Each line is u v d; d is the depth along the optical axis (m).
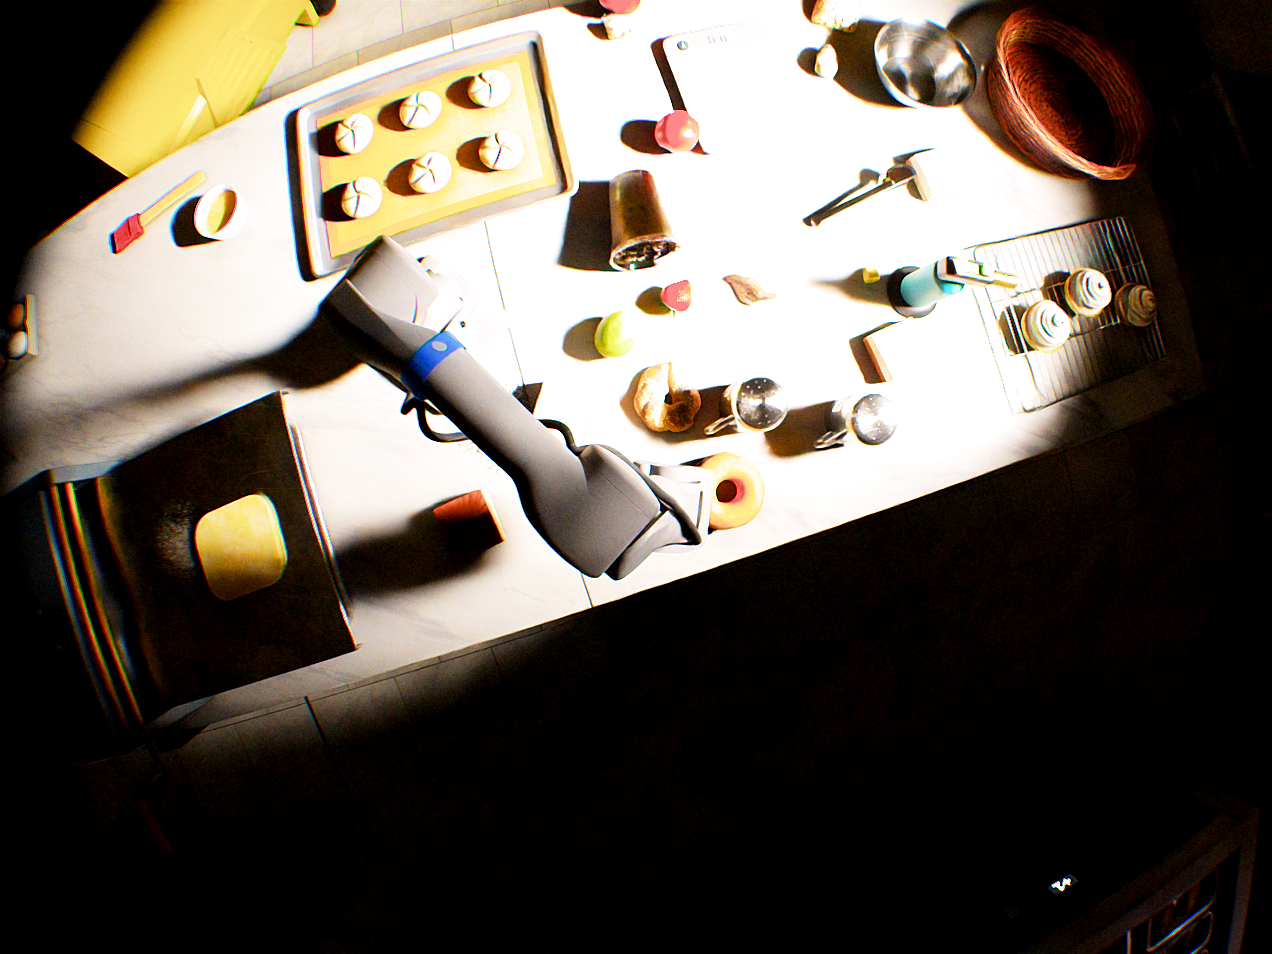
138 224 0.684
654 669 1.848
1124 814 1.593
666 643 1.853
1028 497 2.125
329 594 0.731
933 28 0.953
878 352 0.993
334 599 0.733
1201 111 2.118
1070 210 1.111
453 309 0.750
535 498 0.432
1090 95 1.107
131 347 0.713
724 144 0.930
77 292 0.664
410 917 1.674
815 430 1.007
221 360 0.768
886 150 1.014
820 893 1.850
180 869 1.433
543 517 0.432
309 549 0.722
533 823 1.775
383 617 0.859
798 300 0.990
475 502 0.853
